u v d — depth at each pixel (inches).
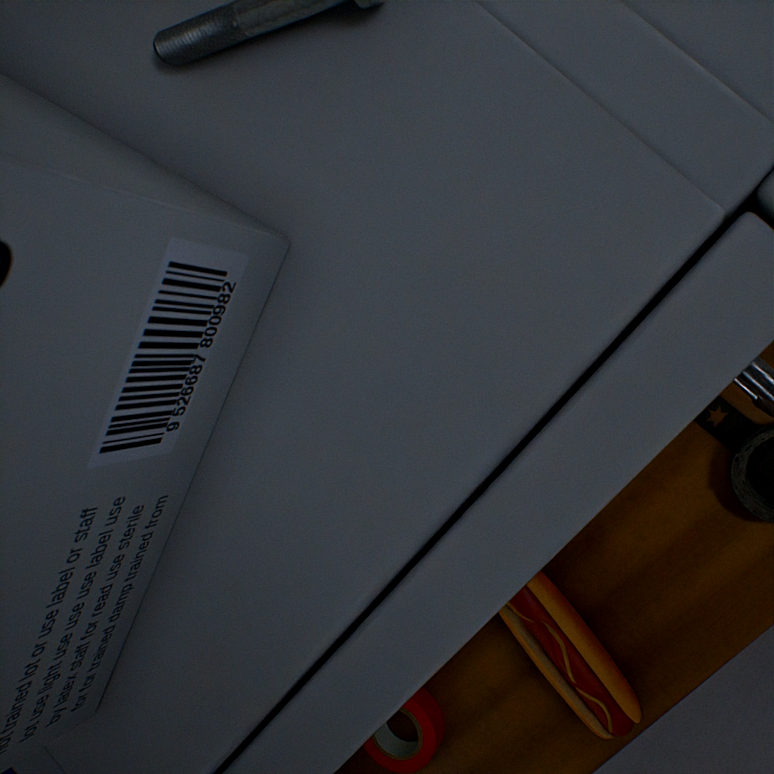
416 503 7.32
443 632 7.48
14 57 8.34
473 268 6.83
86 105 8.09
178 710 8.70
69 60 8.09
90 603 7.65
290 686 8.20
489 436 6.97
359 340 7.31
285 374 7.65
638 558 17.33
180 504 8.23
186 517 8.31
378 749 19.53
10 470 5.61
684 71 6.02
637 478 17.11
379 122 6.96
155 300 6.05
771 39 5.78
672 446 16.75
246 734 8.49
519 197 6.60
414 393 7.18
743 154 5.95
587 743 18.32
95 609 7.80
